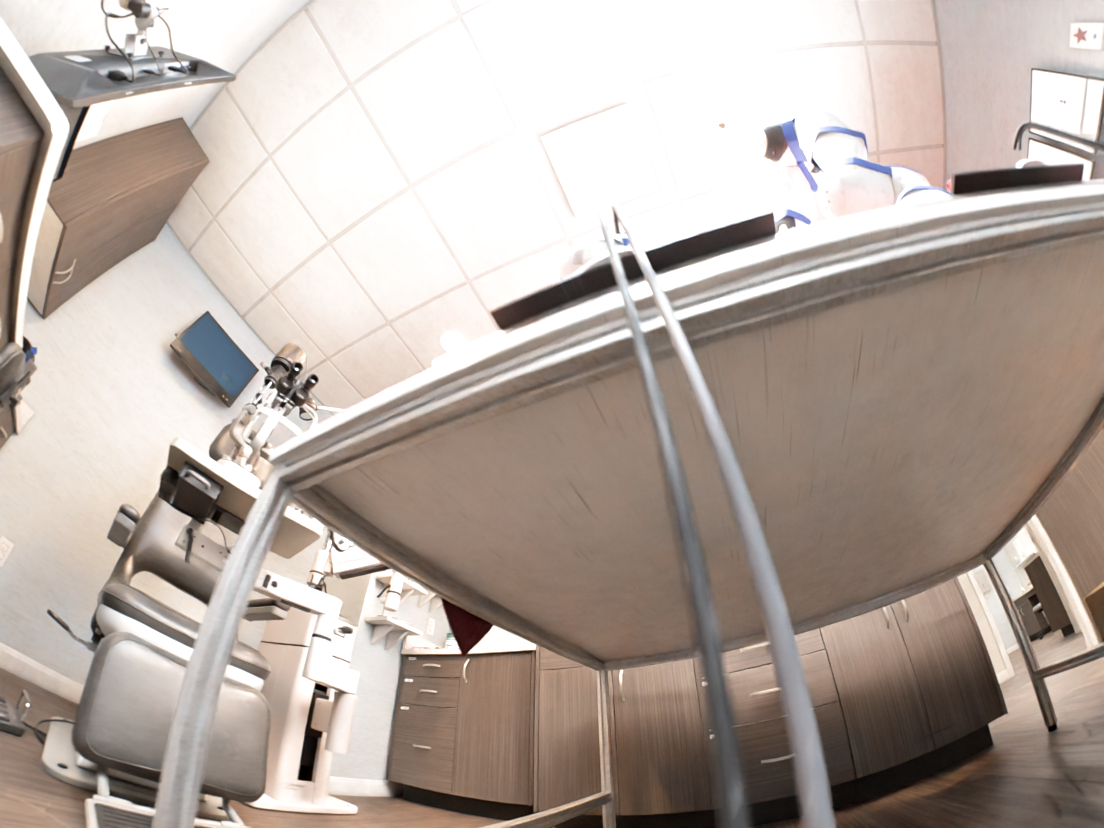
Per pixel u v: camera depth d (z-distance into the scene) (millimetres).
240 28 700
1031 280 239
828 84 1200
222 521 862
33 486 643
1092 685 460
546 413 380
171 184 1024
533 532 548
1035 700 745
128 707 331
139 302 1281
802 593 845
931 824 385
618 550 597
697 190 1672
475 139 1473
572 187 1669
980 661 795
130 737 298
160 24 375
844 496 518
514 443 410
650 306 298
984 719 665
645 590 734
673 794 986
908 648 972
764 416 390
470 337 2284
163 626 542
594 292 358
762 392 365
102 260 936
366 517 520
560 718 1314
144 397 1300
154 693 402
